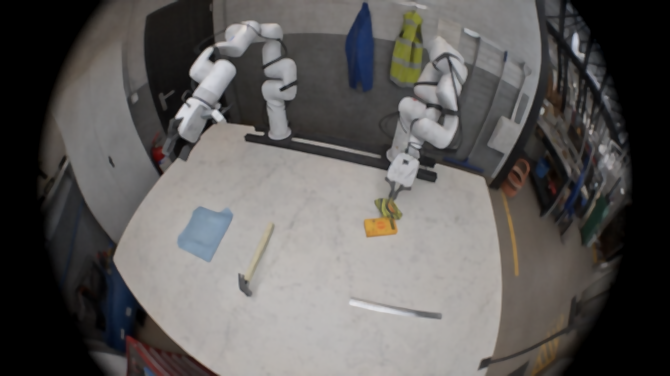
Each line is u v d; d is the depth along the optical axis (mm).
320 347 474
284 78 800
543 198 1732
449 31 1150
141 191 970
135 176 894
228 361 394
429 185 933
